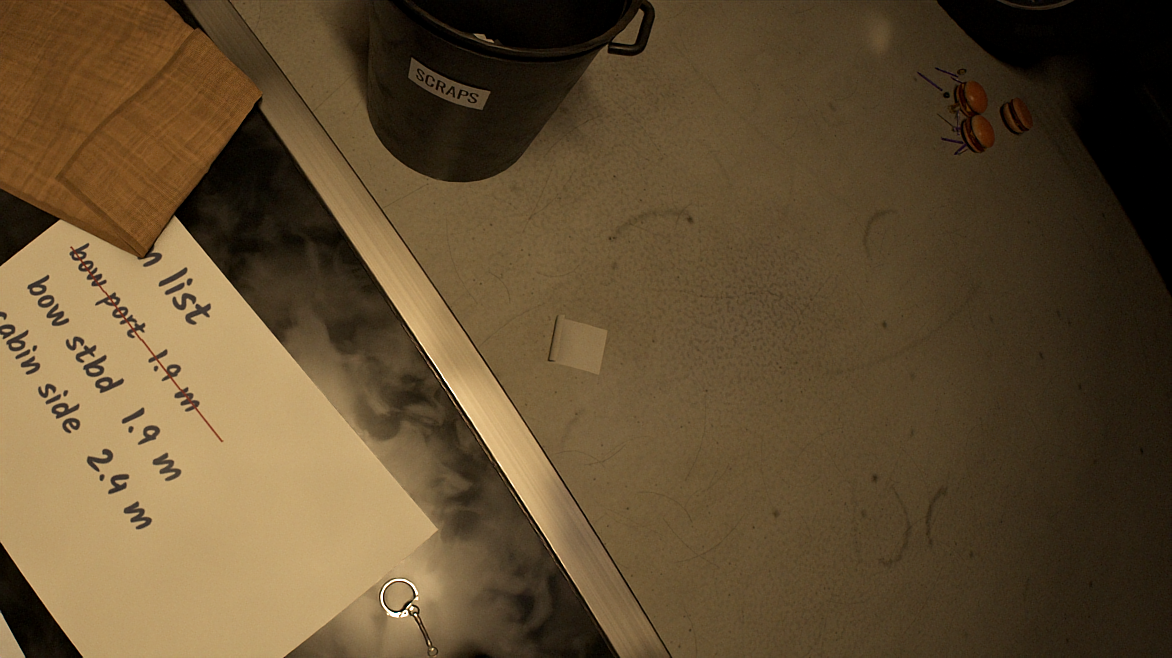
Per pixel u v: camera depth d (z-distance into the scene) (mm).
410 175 1335
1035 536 1095
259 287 420
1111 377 1191
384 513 383
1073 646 1011
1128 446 1137
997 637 1039
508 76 933
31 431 397
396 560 376
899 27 1472
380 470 390
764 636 1082
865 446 1174
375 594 372
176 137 439
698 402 1208
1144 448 1132
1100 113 1426
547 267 1283
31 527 381
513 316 1258
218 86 447
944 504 1132
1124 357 1205
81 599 370
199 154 435
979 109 1347
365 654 362
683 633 1092
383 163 1343
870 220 1311
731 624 1092
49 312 417
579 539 378
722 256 1288
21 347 411
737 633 1087
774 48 1434
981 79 1436
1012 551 1091
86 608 369
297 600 371
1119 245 1297
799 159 1351
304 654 363
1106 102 1440
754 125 1373
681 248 1292
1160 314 1236
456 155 1212
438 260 1288
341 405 401
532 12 1237
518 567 374
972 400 1191
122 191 433
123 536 380
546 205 1317
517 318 1257
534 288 1272
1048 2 1175
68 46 461
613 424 1201
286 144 446
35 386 404
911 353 1225
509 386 1223
